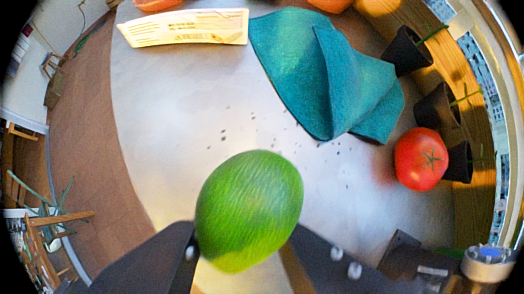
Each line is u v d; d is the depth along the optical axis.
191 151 0.115
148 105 0.116
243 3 0.152
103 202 0.750
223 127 0.122
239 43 0.136
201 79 0.126
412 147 0.102
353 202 0.126
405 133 0.117
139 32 0.097
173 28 0.103
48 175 0.561
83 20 0.647
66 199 0.625
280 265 0.109
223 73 0.130
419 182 0.097
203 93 0.124
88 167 0.762
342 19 0.172
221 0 0.150
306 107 0.129
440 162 0.085
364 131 0.131
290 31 0.136
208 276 0.099
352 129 0.132
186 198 0.109
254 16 0.148
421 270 0.067
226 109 0.125
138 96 0.115
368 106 0.125
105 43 0.949
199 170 0.114
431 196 0.144
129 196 0.810
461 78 0.092
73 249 0.512
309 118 0.129
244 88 0.130
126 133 0.108
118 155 0.841
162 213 0.103
